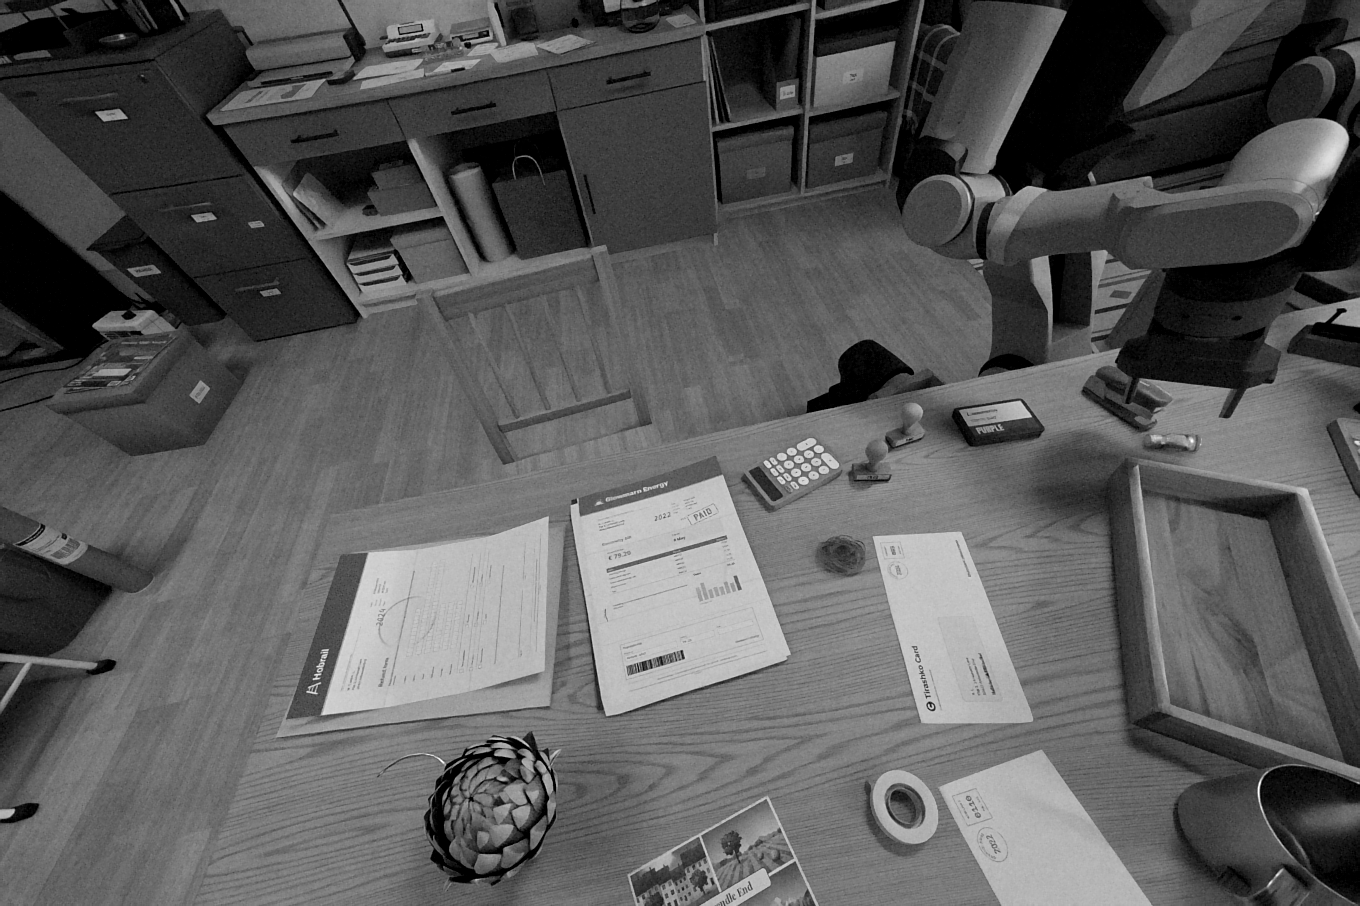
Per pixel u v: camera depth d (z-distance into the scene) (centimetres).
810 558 67.6
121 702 147.4
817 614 63.0
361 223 229.3
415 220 228.2
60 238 266.0
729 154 251.1
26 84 177.3
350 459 195.6
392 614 68.8
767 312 219.8
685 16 198.9
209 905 53.1
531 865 51.2
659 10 203.1
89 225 263.4
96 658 156.9
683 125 213.9
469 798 48.1
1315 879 38.0
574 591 68.8
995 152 62.6
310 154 201.1
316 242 228.3
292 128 194.5
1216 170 241.6
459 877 45.4
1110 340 173.9
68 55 175.3
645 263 255.5
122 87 180.0
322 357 239.4
